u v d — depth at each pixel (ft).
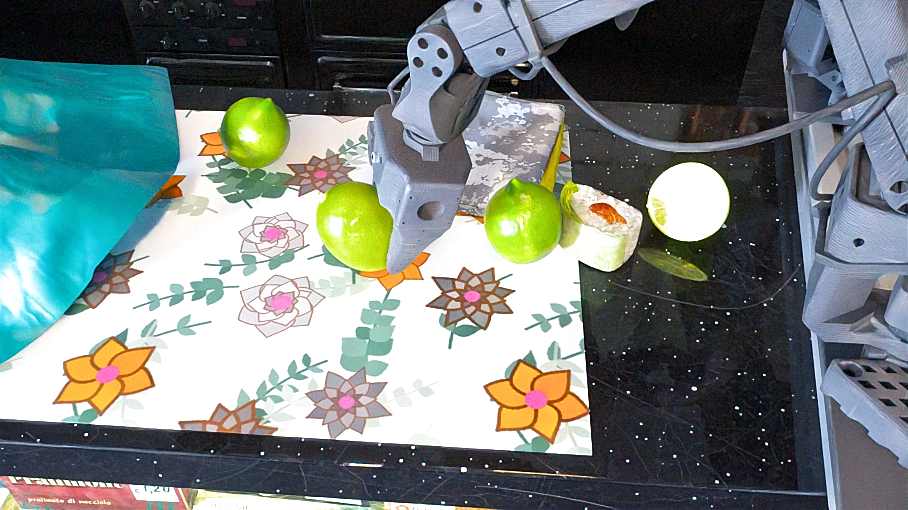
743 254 1.645
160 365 1.403
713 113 2.089
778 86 6.623
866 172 1.029
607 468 1.243
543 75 5.968
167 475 1.314
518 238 1.500
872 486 1.046
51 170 1.530
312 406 1.333
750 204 1.779
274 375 1.385
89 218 1.512
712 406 1.338
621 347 1.442
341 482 1.287
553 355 1.421
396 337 1.456
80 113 1.949
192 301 1.530
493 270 1.599
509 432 1.291
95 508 2.039
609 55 5.808
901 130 0.866
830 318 1.137
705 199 1.619
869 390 1.106
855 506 1.024
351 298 1.536
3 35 6.080
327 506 2.746
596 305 1.527
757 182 1.845
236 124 1.760
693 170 1.629
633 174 1.870
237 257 1.631
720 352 1.433
